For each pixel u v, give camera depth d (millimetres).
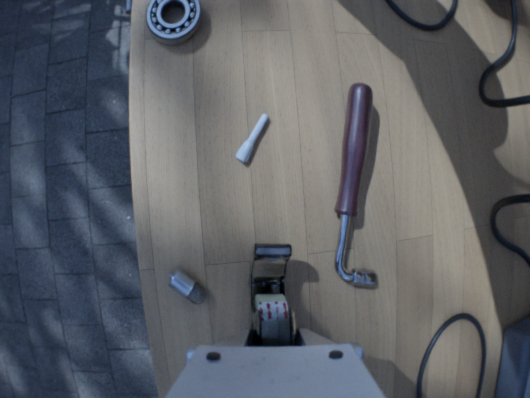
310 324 296
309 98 295
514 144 331
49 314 1031
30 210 1023
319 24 297
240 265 287
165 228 279
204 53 283
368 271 292
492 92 326
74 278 1048
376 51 305
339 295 299
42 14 1020
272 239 291
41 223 1030
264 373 124
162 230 278
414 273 310
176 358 279
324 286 297
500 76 329
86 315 1053
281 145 292
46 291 1031
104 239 1065
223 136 285
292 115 293
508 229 329
